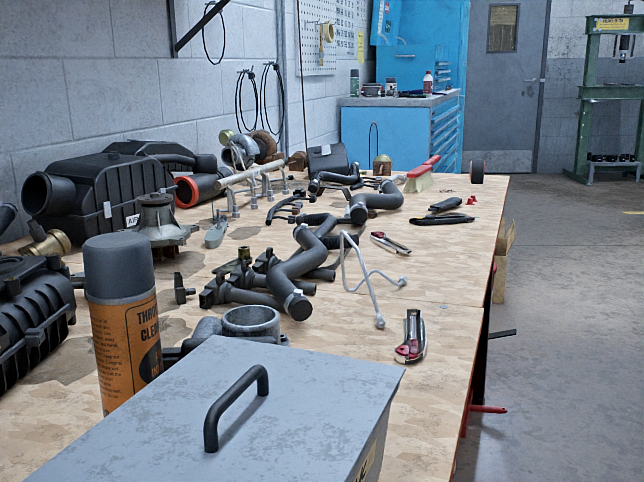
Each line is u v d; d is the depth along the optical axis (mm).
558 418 2089
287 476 397
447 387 700
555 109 6450
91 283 563
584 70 5980
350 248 1223
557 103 6432
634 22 5750
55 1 1433
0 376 679
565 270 3563
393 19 4611
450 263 1133
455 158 4578
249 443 432
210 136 2182
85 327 878
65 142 1500
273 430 447
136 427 453
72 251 1244
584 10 6160
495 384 2315
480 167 1852
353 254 1195
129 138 1740
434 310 919
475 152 6615
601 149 6549
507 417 2099
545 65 6328
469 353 781
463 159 6642
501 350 2587
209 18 1835
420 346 776
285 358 556
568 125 6492
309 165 1939
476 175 1857
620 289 3255
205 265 1142
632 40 6222
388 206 1501
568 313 2956
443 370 739
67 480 396
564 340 2671
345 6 3582
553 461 1865
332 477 395
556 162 6610
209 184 1638
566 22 6200
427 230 1359
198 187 1594
